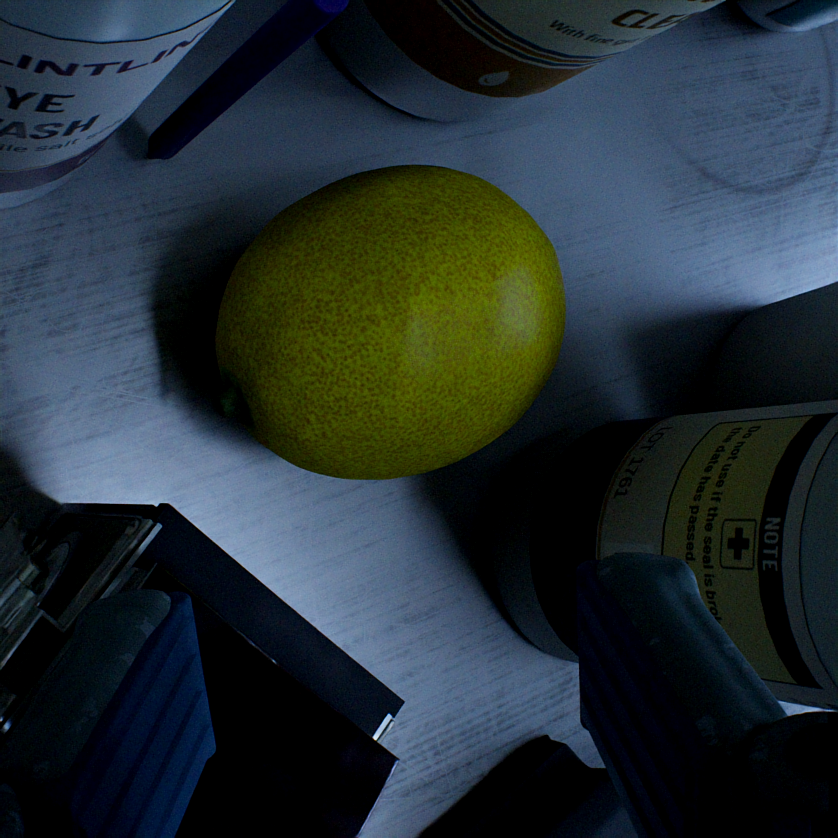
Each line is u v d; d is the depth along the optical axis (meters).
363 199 0.275
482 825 0.329
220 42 0.322
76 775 0.107
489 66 0.304
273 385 0.270
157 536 0.206
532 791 0.336
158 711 0.129
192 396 0.312
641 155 0.390
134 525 0.208
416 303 0.264
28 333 0.292
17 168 0.247
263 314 0.269
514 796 0.334
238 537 0.315
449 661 0.342
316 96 0.335
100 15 0.168
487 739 0.346
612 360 0.377
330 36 0.330
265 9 0.329
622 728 0.128
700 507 0.271
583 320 0.373
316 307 0.264
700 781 0.103
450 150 0.355
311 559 0.324
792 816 0.093
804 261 0.423
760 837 0.094
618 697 0.126
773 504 0.250
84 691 0.120
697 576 0.268
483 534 0.350
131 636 0.131
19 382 0.290
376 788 0.205
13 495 0.288
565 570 0.314
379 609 0.333
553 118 0.374
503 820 0.330
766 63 0.422
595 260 0.377
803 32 0.433
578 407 0.370
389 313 0.263
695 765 0.103
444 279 0.267
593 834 0.319
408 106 0.339
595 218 0.378
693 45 0.405
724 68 0.411
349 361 0.264
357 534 0.331
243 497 0.316
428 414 0.272
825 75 0.437
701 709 0.109
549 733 0.357
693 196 0.399
